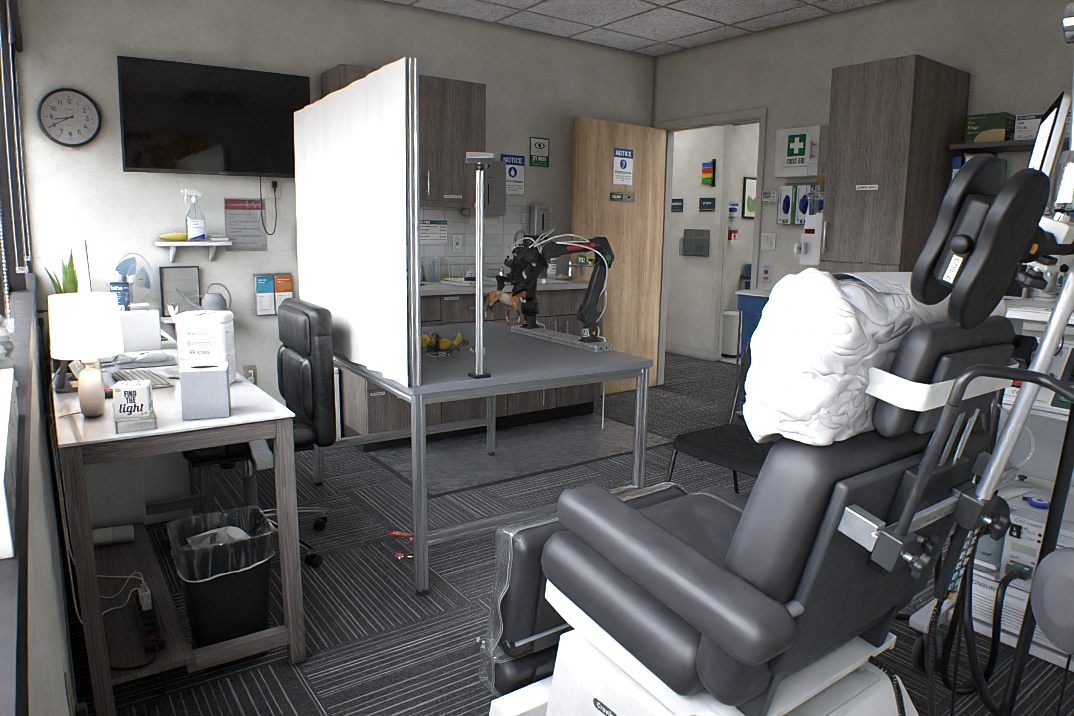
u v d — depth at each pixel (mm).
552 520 1753
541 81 4948
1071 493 1990
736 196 7343
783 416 1046
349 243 2648
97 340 1784
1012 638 1847
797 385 1000
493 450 3996
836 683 1427
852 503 1033
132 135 3456
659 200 5552
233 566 1959
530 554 1667
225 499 3276
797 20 4429
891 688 1443
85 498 1658
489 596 2458
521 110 4891
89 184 3488
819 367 976
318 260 3007
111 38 3440
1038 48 3393
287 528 1965
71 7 3318
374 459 3895
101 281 3586
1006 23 3498
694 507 1738
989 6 3554
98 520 2628
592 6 4272
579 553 1495
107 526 2649
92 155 3475
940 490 1147
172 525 2050
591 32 4853
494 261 4947
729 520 1687
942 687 1952
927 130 3483
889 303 1042
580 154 5009
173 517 3027
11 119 2385
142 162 3501
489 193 4718
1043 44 3372
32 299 2148
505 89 4793
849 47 4215
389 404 3987
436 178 4241
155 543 2794
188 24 3632
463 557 2751
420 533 2407
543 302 4499
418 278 2252
